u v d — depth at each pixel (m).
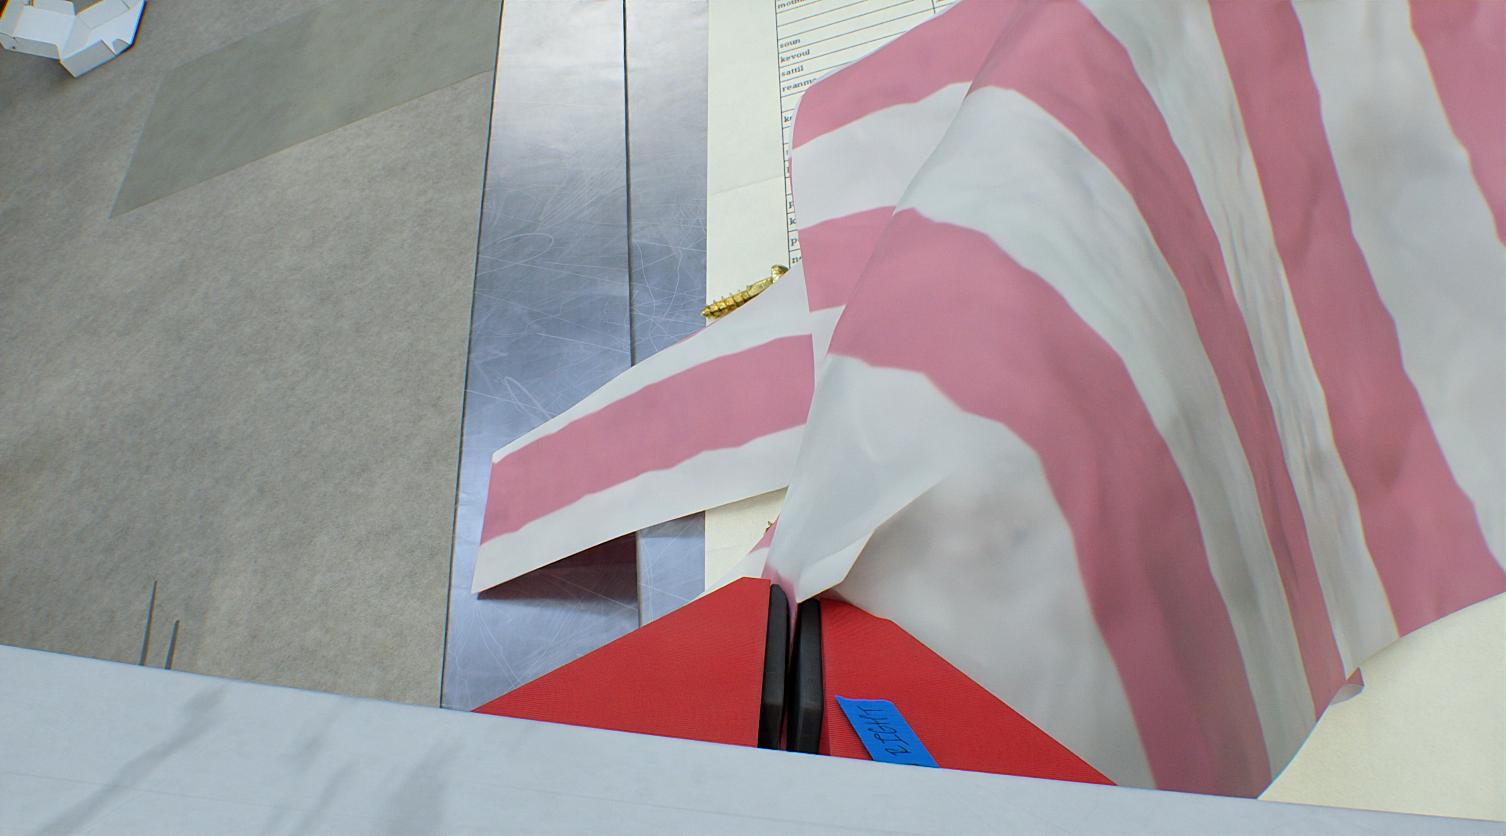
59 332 2.106
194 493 1.707
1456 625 0.214
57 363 2.048
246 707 0.056
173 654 1.534
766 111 0.370
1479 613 0.214
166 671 0.058
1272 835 0.054
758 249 0.335
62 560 1.728
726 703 0.095
